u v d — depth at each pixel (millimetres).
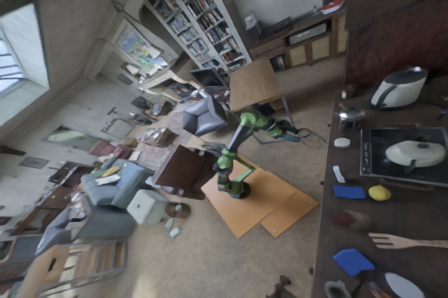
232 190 865
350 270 522
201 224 1852
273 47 2338
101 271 2007
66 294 2455
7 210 4296
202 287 1440
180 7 2285
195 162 1805
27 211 4582
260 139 2144
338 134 841
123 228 2366
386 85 685
